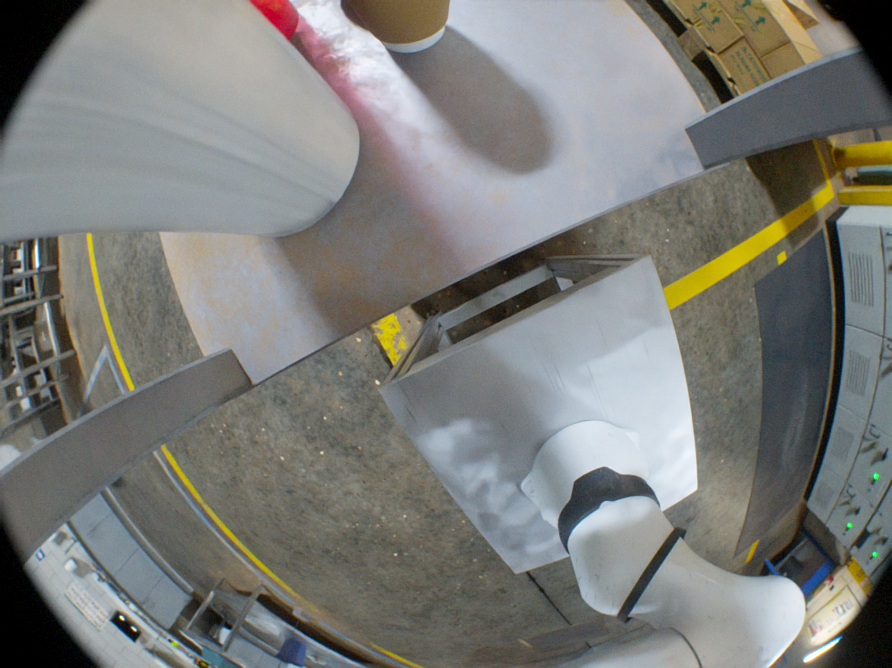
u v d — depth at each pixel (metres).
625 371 0.362
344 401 0.989
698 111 0.136
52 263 0.957
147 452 0.094
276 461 1.075
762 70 0.362
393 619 1.359
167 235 0.173
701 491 1.040
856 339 0.614
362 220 0.168
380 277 0.175
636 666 0.081
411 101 0.150
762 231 0.773
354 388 0.976
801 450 0.988
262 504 1.153
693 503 1.058
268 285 0.179
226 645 0.742
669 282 0.852
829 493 0.743
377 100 0.151
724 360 0.897
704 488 1.036
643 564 0.165
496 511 0.419
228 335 0.188
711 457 0.995
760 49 0.299
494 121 0.152
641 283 0.336
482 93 0.148
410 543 1.137
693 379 0.919
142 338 1.001
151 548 1.649
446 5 0.103
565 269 0.613
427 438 0.393
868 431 0.458
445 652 1.506
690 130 0.137
